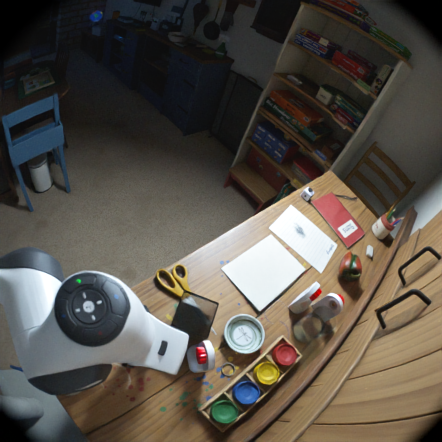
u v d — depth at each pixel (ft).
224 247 2.355
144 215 5.829
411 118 3.830
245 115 7.101
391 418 0.587
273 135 5.448
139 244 5.397
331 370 1.482
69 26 9.082
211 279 2.146
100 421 1.255
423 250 1.423
